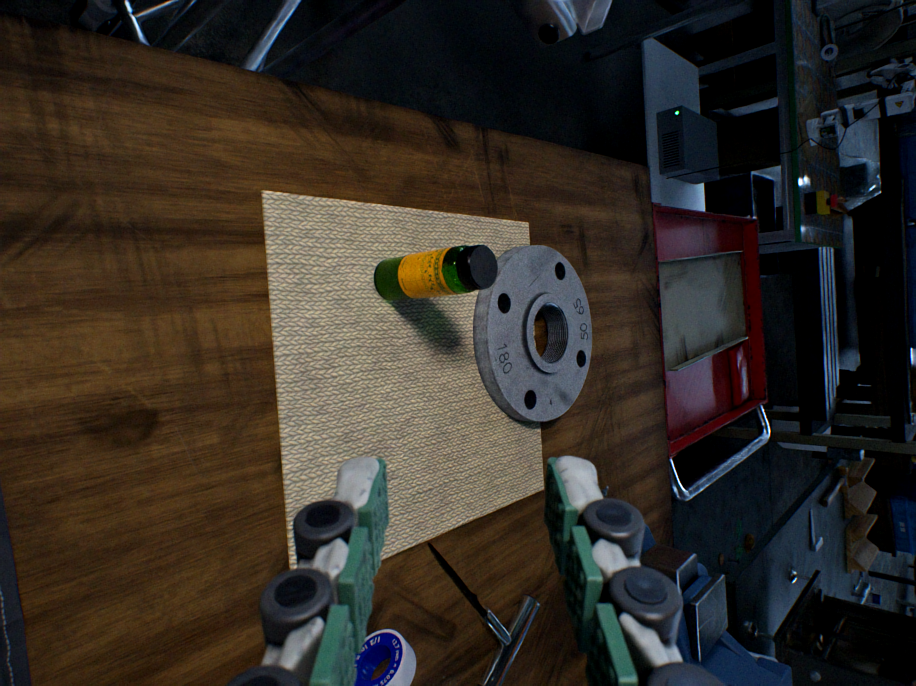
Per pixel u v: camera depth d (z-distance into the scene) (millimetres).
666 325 1012
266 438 388
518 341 552
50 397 302
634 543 140
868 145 6720
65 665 305
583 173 680
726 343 1218
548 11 540
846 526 2678
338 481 161
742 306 1293
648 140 2182
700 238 1139
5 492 288
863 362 4905
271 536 390
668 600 120
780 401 4070
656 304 810
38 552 297
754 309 1316
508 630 556
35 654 296
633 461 753
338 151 434
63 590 305
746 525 2981
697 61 3086
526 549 588
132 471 330
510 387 542
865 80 6665
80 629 310
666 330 1012
